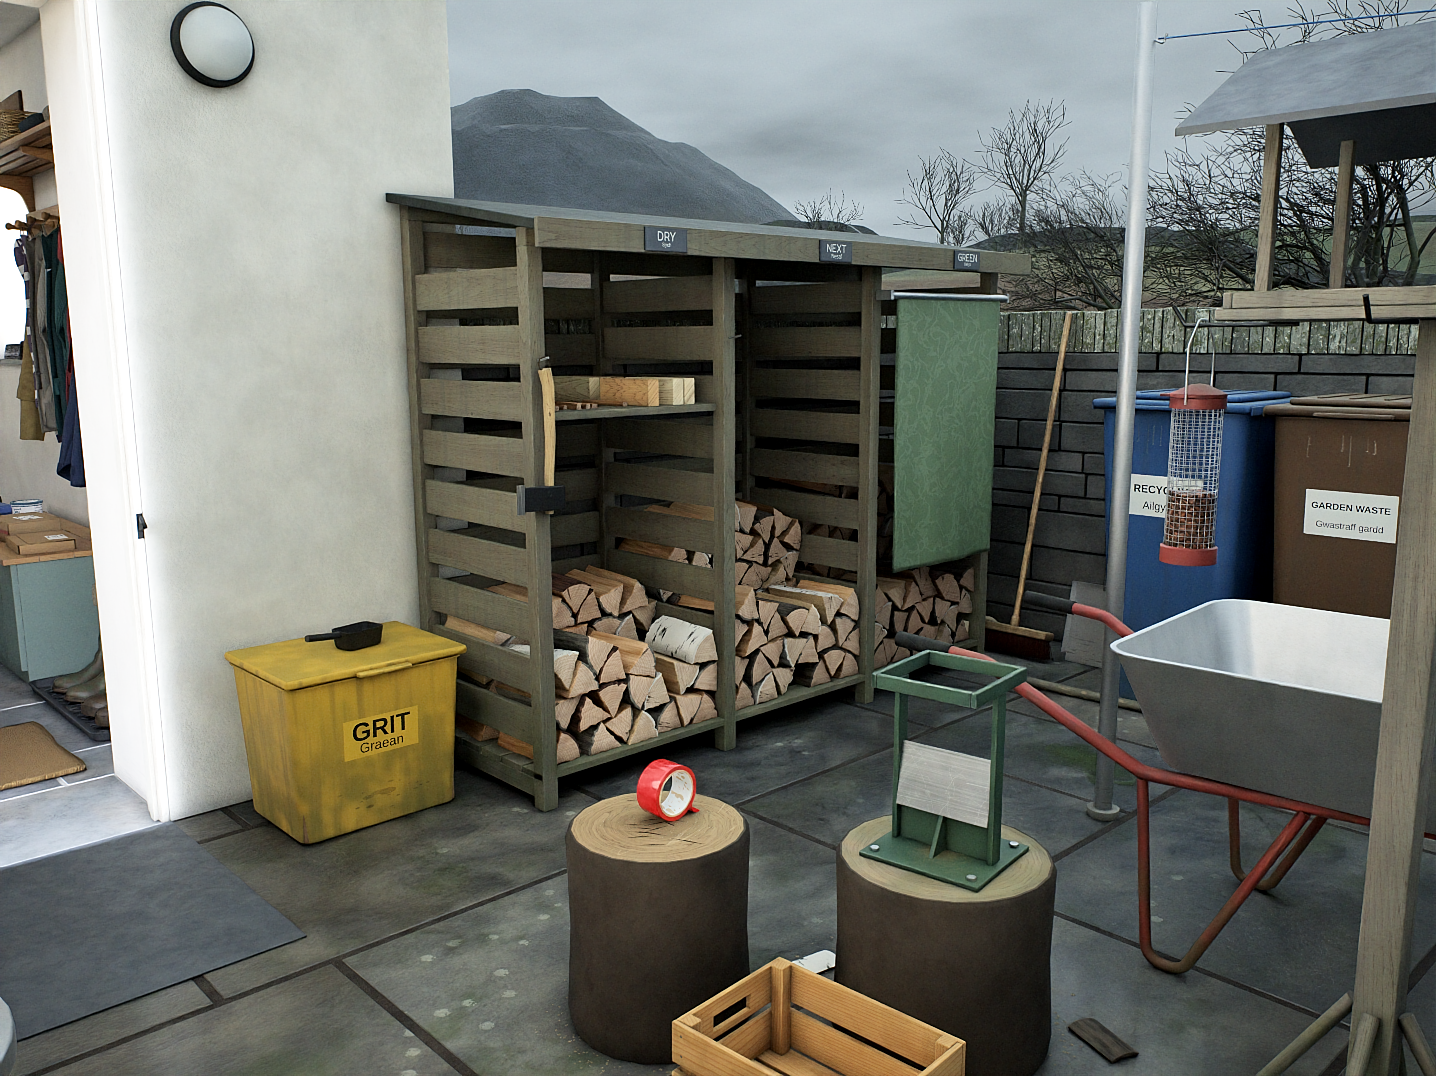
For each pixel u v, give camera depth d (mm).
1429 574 1408
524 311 2797
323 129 3012
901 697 1999
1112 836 2841
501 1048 2007
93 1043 2028
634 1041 1951
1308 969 2241
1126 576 3804
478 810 3019
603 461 3697
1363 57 1343
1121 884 2592
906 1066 1813
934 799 1979
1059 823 2918
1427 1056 1494
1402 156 1574
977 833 1948
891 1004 1889
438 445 3194
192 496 2900
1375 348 3696
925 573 4055
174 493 2870
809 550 3986
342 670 2785
